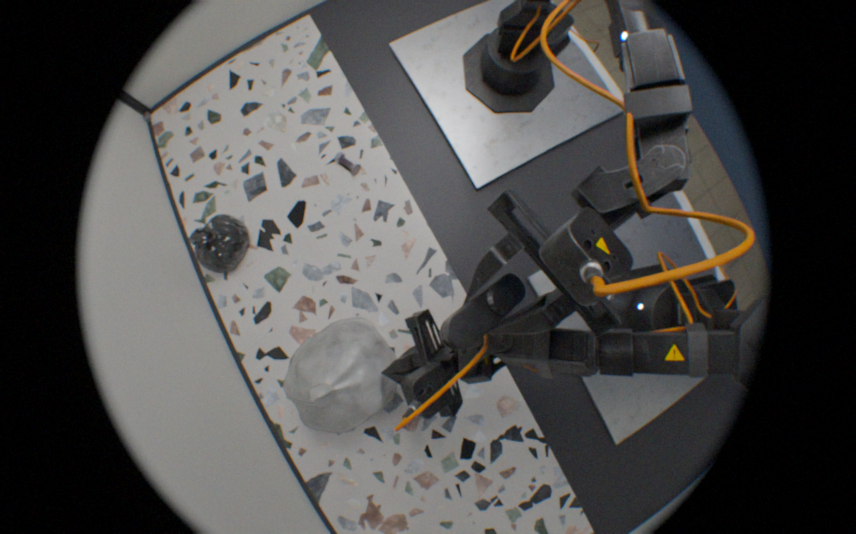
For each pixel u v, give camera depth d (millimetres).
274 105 672
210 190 658
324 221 647
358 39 684
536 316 269
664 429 598
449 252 638
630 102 198
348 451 606
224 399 539
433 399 287
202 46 626
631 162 200
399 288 633
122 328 398
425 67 657
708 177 1396
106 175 476
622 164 648
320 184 654
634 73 196
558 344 338
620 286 120
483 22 666
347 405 485
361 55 680
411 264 636
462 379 385
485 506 592
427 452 604
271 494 512
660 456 592
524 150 637
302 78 677
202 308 608
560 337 341
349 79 675
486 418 608
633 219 621
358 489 599
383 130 663
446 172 652
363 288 634
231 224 599
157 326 471
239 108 674
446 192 649
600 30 1474
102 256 411
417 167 654
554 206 643
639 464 592
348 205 649
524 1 446
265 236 647
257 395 619
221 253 586
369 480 601
